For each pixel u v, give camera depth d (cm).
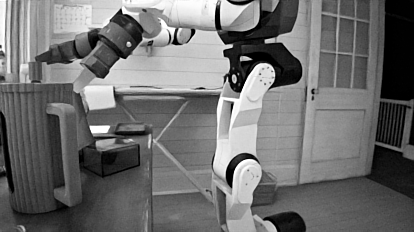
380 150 337.6
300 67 87.9
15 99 30.2
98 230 30.5
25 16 130.4
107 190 42.7
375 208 170.3
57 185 34.6
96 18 168.6
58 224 31.0
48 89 32.3
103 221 32.8
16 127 30.9
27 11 130.7
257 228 101.9
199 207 175.8
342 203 181.1
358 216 160.6
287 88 211.0
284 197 193.6
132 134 88.5
